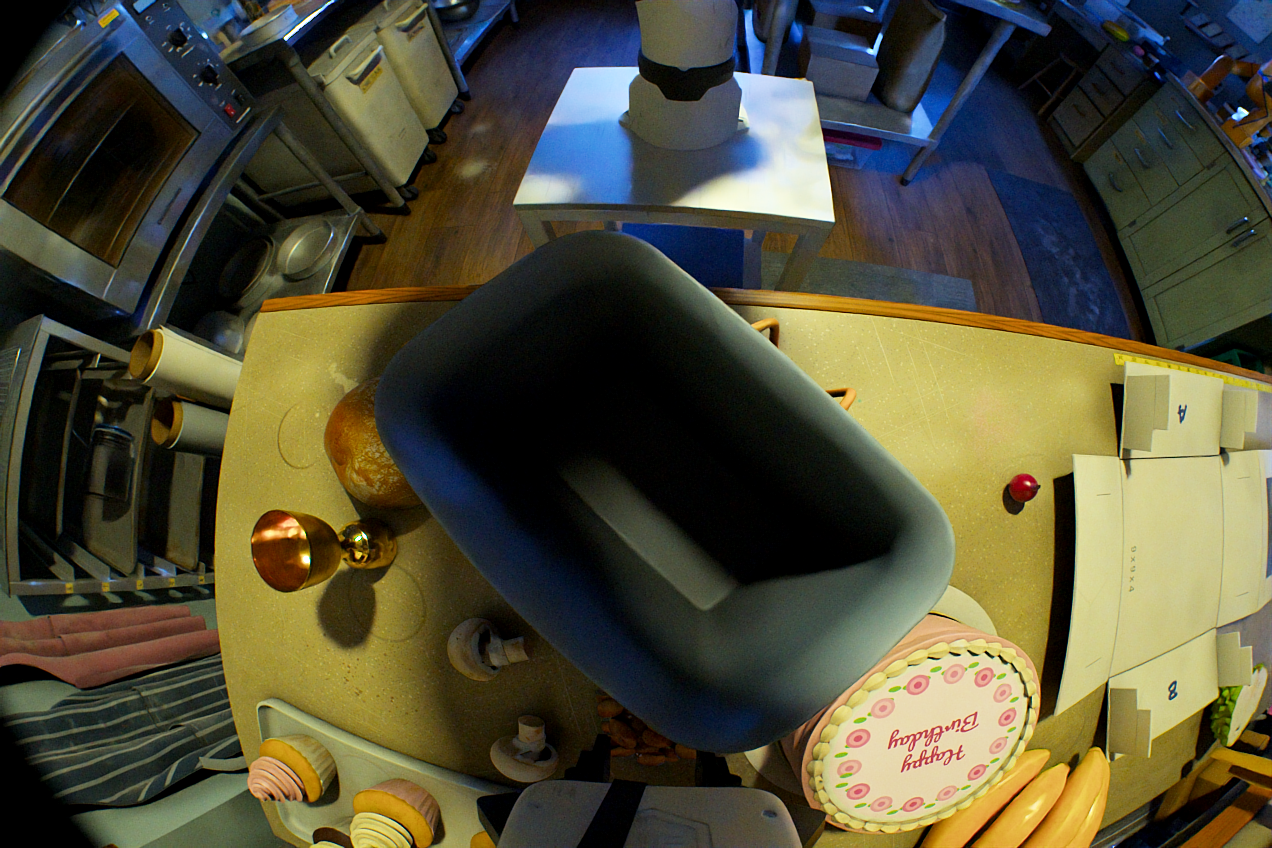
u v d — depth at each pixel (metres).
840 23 1.174
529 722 0.217
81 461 0.539
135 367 0.258
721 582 0.264
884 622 0.139
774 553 0.269
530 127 1.493
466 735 0.229
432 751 0.222
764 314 0.315
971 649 0.187
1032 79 1.699
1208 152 0.782
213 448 0.360
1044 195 1.544
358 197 1.392
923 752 0.173
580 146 0.535
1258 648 0.238
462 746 0.226
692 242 0.986
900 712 0.180
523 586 0.137
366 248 1.327
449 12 1.322
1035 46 1.602
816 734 0.177
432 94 1.234
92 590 0.294
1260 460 0.285
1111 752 0.199
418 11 0.878
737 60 1.669
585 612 0.143
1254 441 0.315
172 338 0.285
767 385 0.163
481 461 0.175
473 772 0.220
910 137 1.210
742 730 0.127
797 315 0.316
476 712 0.235
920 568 0.147
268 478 0.267
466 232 1.347
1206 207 0.885
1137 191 1.218
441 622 0.251
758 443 0.198
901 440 0.295
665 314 0.177
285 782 0.150
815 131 0.562
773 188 0.525
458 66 1.341
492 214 1.369
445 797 0.207
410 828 0.165
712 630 0.220
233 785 0.176
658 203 0.510
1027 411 0.306
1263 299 0.724
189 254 0.549
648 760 0.217
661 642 0.162
